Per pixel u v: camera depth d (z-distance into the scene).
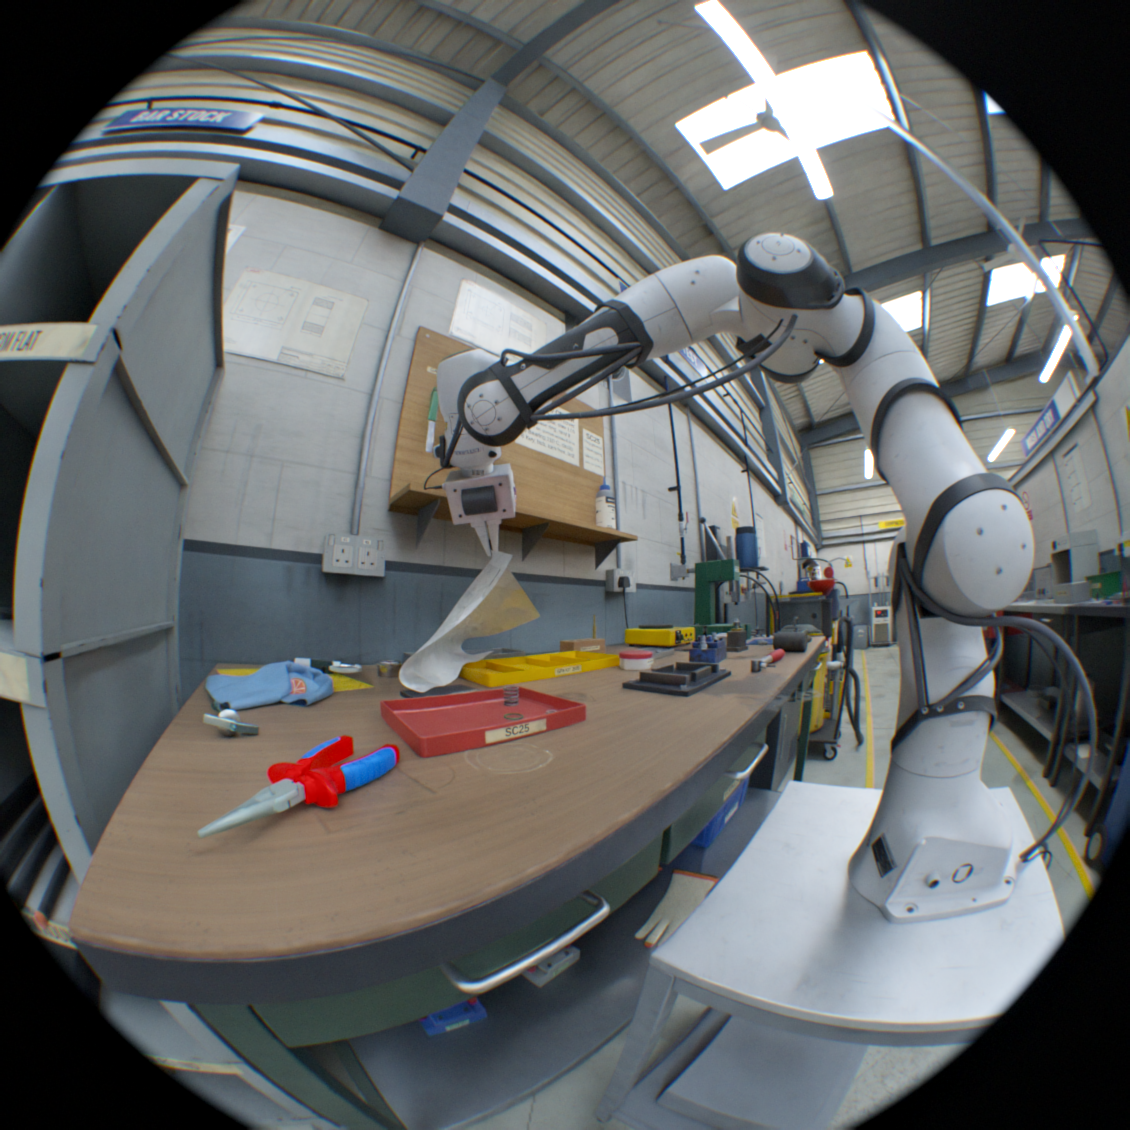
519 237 1.149
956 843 0.106
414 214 0.772
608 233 1.866
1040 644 0.083
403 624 0.850
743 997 0.110
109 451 0.176
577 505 1.294
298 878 0.105
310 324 0.686
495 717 0.431
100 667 0.173
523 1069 0.187
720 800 0.399
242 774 0.184
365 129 0.623
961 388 3.883
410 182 0.705
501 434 0.431
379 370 0.816
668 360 1.869
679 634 1.219
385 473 0.846
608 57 0.937
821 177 0.931
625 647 1.297
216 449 0.548
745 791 1.138
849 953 0.104
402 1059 0.165
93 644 0.152
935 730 0.167
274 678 0.425
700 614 1.456
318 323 0.702
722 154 1.843
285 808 0.149
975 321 2.439
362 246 0.768
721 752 0.316
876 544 5.994
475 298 1.067
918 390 0.190
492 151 1.194
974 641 0.178
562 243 1.523
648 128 1.702
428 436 0.884
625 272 1.975
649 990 0.167
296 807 0.169
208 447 0.534
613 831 0.195
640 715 0.447
